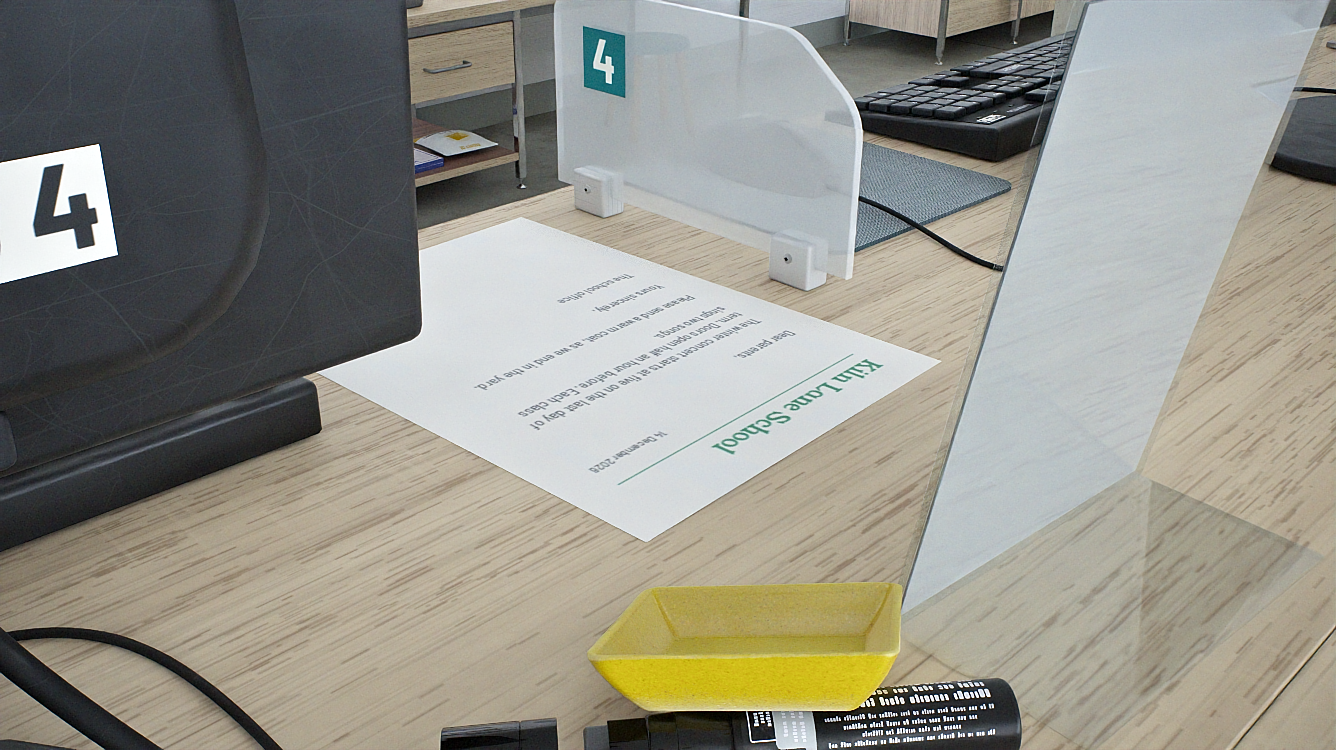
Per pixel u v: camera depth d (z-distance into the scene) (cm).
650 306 68.0
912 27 525.4
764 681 35.4
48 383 27.5
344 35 32.8
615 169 395.0
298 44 32.0
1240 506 51.3
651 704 36.6
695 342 64.1
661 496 51.4
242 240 29.2
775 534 49.1
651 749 36.3
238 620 44.0
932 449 55.1
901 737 36.8
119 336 28.0
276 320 34.6
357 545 48.1
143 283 27.9
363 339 36.8
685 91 421.6
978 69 107.3
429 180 352.7
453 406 57.8
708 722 36.6
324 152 33.7
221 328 33.5
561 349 63.2
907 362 62.5
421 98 342.3
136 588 45.6
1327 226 80.6
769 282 71.3
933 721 36.9
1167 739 39.4
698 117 448.4
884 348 63.9
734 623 42.9
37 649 42.5
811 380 60.6
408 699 40.6
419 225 349.1
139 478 50.0
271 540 48.3
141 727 39.3
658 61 432.2
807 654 34.7
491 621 44.2
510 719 39.8
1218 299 70.0
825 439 55.7
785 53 534.2
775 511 50.6
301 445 54.7
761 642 41.9
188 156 27.5
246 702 40.4
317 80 32.7
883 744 36.7
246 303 33.7
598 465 53.4
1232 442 55.9
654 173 87.3
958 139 92.1
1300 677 42.1
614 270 72.5
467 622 44.1
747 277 71.9
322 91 32.9
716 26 499.9
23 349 26.6
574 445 54.8
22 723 39.4
